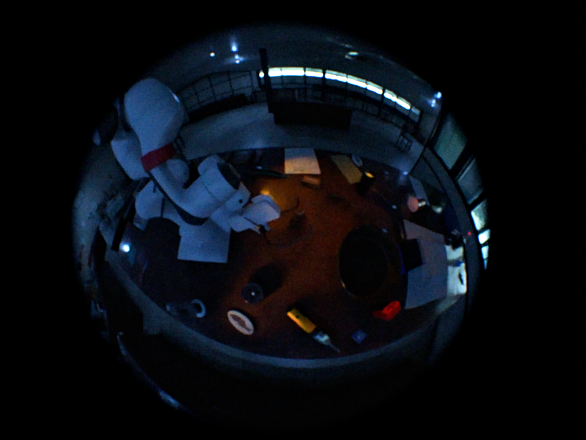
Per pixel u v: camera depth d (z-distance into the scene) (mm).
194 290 503
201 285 514
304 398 440
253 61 1961
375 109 3799
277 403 371
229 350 979
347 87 3260
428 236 484
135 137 128
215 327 425
